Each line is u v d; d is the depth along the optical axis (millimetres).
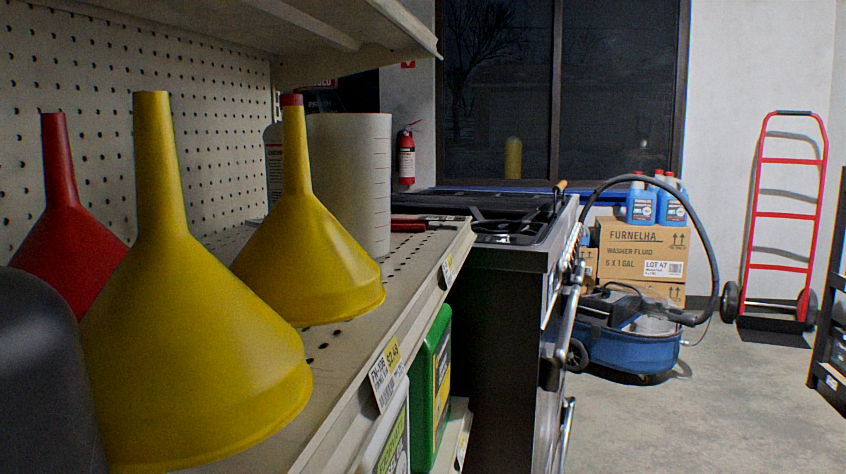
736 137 2849
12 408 109
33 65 445
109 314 234
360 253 438
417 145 3276
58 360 123
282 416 254
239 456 227
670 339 2103
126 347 224
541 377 979
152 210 248
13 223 436
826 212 2727
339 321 396
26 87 440
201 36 689
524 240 1112
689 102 2868
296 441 239
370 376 315
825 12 2592
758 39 2709
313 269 396
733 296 2779
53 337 122
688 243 2633
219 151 761
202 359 231
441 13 3148
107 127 543
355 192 563
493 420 991
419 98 3209
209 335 239
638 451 1720
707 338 2667
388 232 608
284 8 588
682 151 2952
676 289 2711
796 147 2782
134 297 236
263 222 426
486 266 931
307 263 397
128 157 578
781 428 1798
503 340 949
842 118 2562
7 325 112
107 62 536
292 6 598
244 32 671
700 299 3084
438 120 3297
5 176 425
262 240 411
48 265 352
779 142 2799
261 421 242
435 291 553
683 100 2936
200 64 702
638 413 1964
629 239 2703
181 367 226
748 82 2771
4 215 426
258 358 250
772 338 2616
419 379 706
